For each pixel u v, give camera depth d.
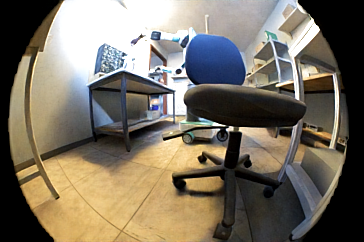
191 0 0.945
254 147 0.839
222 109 0.159
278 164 0.476
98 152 0.756
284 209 0.155
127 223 0.219
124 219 0.233
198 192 0.410
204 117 0.204
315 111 0.467
